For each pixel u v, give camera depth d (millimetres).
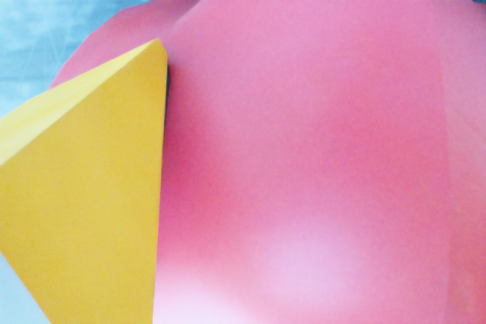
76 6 183
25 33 186
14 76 193
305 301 122
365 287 123
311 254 123
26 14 184
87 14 184
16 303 64
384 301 123
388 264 124
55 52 189
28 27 186
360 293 123
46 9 183
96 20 184
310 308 123
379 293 123
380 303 123
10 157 82
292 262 123
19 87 195
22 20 185
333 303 123
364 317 123
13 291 65
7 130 110
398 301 124
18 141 92
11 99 197
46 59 190
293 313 122
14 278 65
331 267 123
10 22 185
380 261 124
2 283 64
